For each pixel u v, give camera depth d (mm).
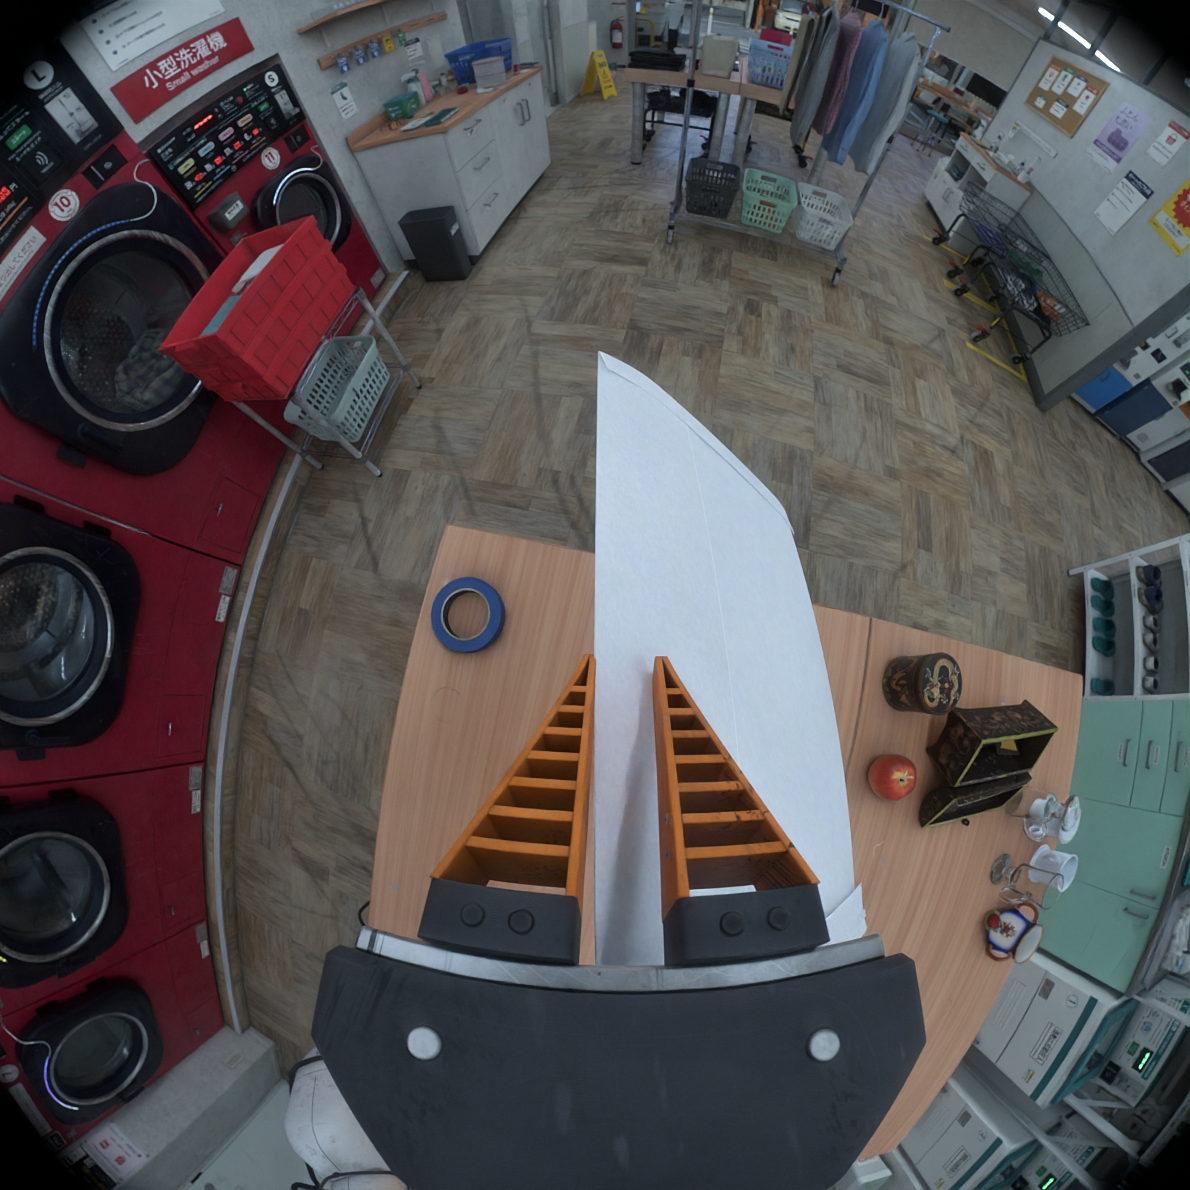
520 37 1263
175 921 849
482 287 1719
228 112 384
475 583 603
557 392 1571
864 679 590
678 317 1649
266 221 795
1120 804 724
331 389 1342
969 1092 563
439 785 571
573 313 1661
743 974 54
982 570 1411
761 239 1794
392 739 585
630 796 111
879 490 1479
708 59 1089
